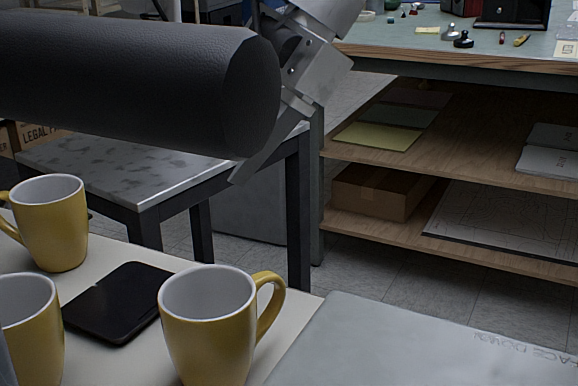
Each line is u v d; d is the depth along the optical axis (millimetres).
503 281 2255
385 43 1879
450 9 2298
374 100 2660
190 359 522
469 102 2593
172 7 1043
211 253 1603
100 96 126
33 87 135
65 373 603
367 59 1937
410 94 2693
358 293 2216
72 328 666
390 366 463
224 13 4318
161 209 969
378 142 2191
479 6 2206
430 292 2208
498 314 2081
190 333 507
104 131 134
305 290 1402
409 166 2013
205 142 119
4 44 138
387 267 2364
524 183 1866
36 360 529
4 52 138
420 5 2374
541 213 2304
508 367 458
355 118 2454
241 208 2520
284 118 605
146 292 698
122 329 639
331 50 580
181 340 515
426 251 2115
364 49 1884
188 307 584
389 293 2210
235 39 117
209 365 523
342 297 544
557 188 1828
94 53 127
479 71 1788
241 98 118
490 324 2035
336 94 4430
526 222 2246
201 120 116
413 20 2201
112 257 797
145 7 1037
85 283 744
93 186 988
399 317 516
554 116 2390
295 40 593
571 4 2398
